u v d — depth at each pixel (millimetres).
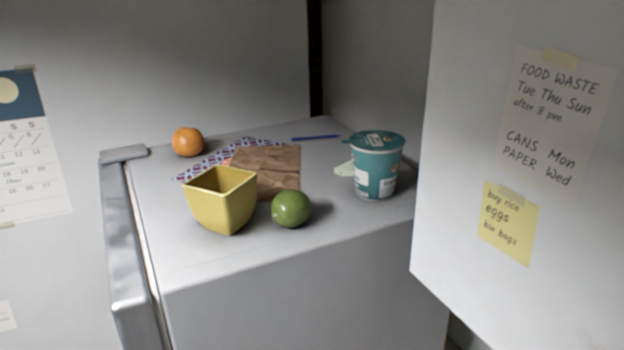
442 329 927
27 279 1265
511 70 442
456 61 508
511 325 520
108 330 1446
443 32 517
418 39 1049
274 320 711
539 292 471
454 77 517
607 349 412
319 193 833
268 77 1321
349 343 815
